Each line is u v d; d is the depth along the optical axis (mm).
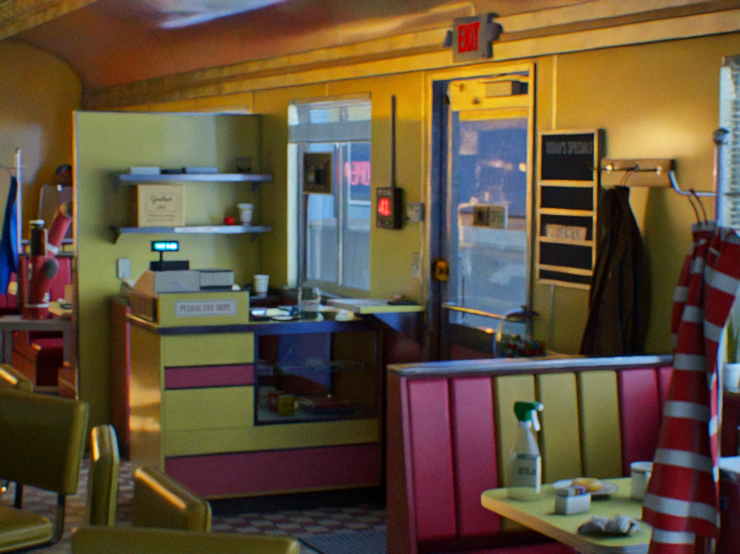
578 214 5889
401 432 4802
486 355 6790
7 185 13428
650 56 5464
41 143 13515
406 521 4782
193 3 9406
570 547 4982
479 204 6805
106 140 8977
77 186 8927
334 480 7607
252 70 9341
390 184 7540
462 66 6824
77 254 8955
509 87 6418
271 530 7136
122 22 10890
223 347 7338
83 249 8971
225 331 7319
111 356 9046
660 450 3243
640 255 5508
